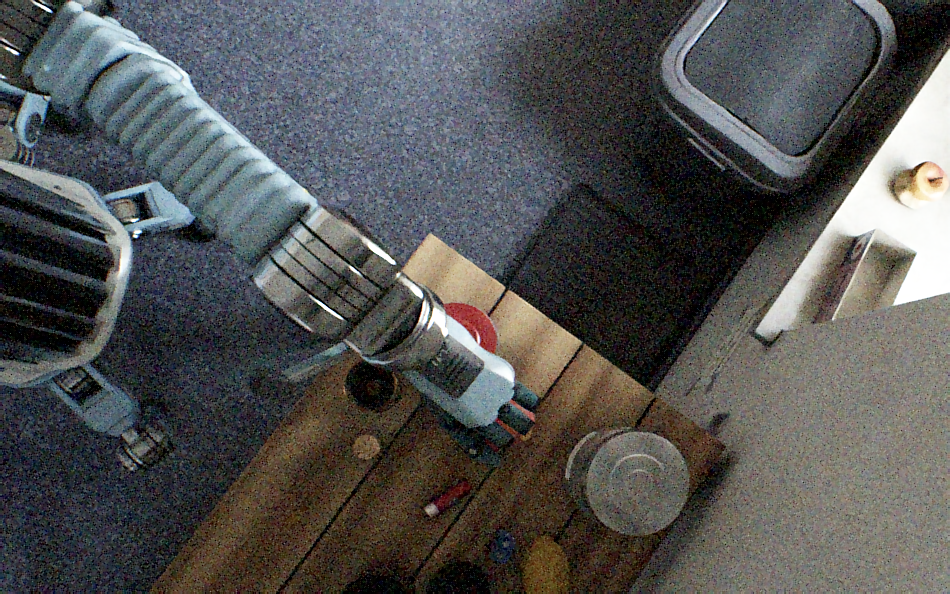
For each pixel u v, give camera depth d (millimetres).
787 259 1534
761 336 1260
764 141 1404
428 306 673
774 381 1145
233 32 1687
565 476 979
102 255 1323
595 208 1840
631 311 1854
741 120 1448
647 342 1862
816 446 885
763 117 1403
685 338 1825
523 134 1815
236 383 1672
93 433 1612
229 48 1685
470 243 1783
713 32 1441
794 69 1411
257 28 1697
